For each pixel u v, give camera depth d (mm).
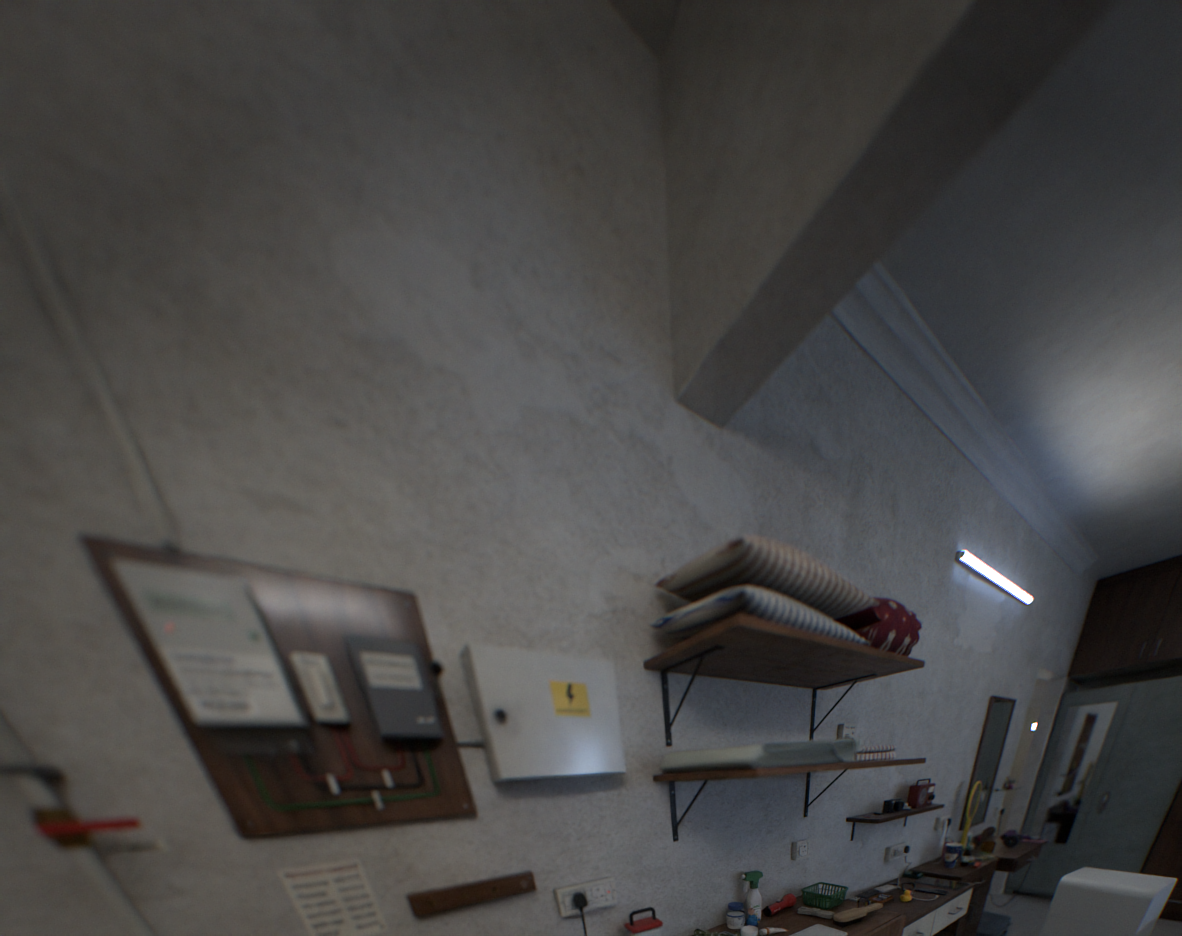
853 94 546
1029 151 868
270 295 559
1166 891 1949
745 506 1098
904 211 621
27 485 495
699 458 984
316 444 621
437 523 731
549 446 798
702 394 900
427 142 601
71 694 556
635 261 794
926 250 1026
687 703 1171
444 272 648
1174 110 825
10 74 426
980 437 1585
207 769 638
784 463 1133
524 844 1002
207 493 575
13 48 423
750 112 643
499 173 653
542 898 1074
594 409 825
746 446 1049
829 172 589
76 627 543
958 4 459
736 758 897
